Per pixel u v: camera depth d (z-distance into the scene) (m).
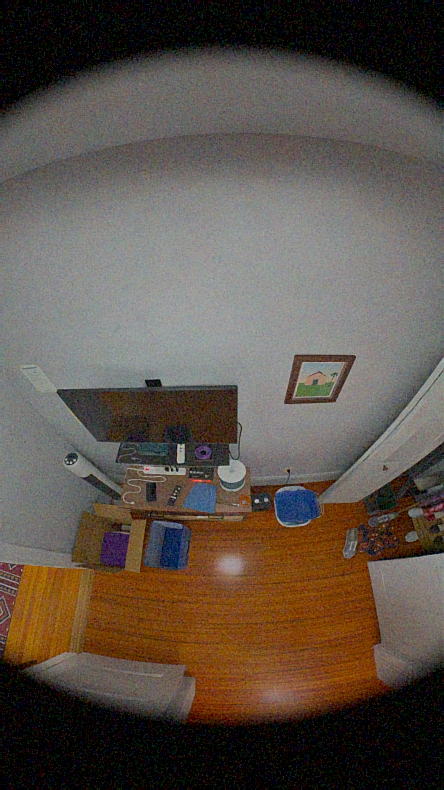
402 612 0.925
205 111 0.254
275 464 1.781
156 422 1.010
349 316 0.797
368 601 1.250
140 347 0.906
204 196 0.507
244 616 1.270
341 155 0.402
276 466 1.814
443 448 1.117
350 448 1.622
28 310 0.739
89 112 0.195
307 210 0.530
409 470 1.401
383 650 0.875
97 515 1.630
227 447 1.362
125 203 0.506
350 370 1.008
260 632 1.169
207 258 0.649
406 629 0.833
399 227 0.533
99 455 1.696
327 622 1.178
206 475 1.545
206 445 1.355
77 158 0.390
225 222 0.565
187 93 0.187
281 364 0.983
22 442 1.097
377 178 0.435
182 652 1.055
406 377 1.043
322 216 0.539
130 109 0.214
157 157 0.418
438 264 0.603
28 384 1.063
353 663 0.905
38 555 0.985
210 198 0.511
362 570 1.450
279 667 0.954
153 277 0.689
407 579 0.998
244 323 0.831
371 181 0.444
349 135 0.327
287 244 0.612
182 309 0.784
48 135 0.232
